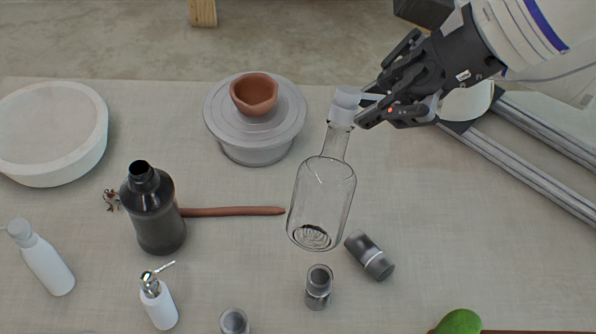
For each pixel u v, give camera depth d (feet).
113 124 3.921
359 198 3.596
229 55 8.326
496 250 3.389
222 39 8.554
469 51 1.632
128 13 8.875
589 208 3.514
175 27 8.696
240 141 3.420
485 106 3.902
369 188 3.650
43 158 3.633
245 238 3.377
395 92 1.832
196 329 3.008
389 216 3.517
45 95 3.807
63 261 3.015
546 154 3.895
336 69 8.217
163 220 2.974
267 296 3.144
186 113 4.014
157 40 8.482
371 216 3.512
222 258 3.285
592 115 4.157
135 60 8.178
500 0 1.514
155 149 3.791
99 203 3.497
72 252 3.273
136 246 3.314
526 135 4.003
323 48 8.509
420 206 3.575
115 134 3.863
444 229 3.471
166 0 9.129
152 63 8.150
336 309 3.110
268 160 3.716
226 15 8.937
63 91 3.808
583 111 4.180
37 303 3.067
